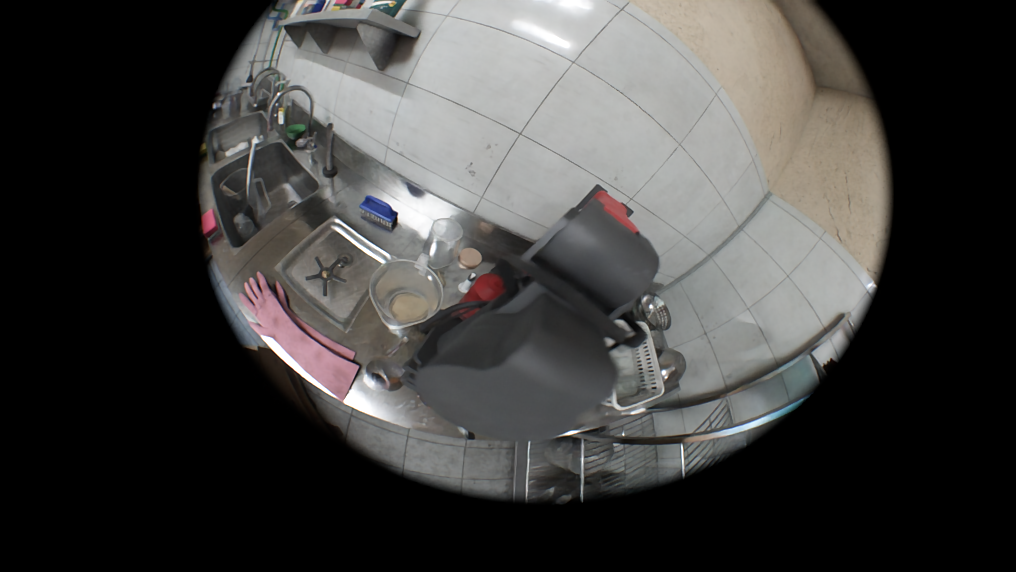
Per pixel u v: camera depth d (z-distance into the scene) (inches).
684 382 12.58
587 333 2.06
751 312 12.95
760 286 14.32
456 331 3.81
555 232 4.33
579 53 13.26
